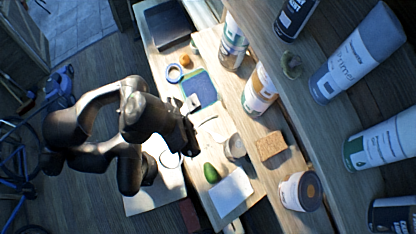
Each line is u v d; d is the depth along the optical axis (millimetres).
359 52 185
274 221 1061
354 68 202
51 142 394
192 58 1043
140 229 1402
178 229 1455
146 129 407
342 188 247
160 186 913
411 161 210
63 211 1299
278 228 1029
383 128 183
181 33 1039
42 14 2156
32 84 1691
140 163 627
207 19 852
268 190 502
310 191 400
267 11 375
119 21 1990
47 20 2116
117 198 1466
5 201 940
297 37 360
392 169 261
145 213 1464
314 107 298
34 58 1456
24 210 1160
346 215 229
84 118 432
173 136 478
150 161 823
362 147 221
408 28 172
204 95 956
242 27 352
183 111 518
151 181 894
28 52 1344
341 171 258
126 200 856
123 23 2100
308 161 589
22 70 1443
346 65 214
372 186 253
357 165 234
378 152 187
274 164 534
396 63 214
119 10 1909
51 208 1274
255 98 490
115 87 475
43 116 1301
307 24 416
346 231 218
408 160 217
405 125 141
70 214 1308
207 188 799
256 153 540
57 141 394
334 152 270
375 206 216
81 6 2276
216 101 959
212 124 915
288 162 541
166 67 970
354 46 192
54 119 390
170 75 984
